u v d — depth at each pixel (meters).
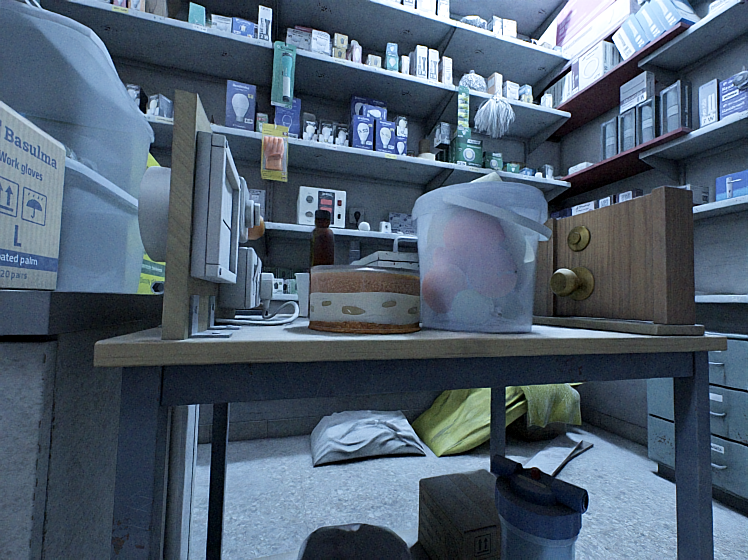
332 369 0.339
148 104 1.495
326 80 1.857
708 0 1.699
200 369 0.305
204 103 1.848
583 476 1.538
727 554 1.075
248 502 1.277
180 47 1.641
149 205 0.307
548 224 0.671
